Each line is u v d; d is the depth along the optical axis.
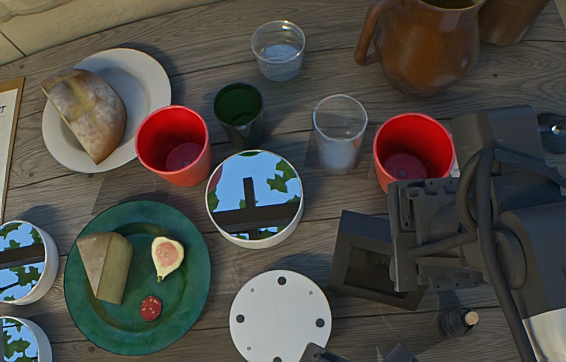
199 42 0.715
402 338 0.622
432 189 0.369
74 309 0.750
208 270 0.685
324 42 0.651
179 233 0.701
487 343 0.584
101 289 0.666
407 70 0.524
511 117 0.236
